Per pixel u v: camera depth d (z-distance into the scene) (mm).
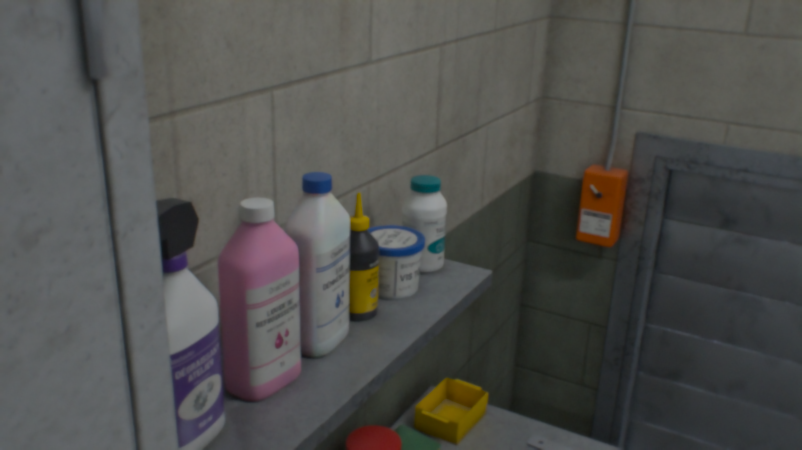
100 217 288
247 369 898
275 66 1024
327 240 958
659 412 2206
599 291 2088
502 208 1911
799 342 1953
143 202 305
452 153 1580
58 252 275
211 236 984
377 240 1172
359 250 1067
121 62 282
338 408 912
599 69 1902
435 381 1764
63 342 285
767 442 2076
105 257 294
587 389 2202
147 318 321
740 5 1707
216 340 821
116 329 307
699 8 1749
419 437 1511
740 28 1721
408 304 1164
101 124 281
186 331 768
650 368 2179
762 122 1759
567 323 2167
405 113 1367
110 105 281
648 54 1834
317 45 1096
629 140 1920
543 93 1991
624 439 2281
